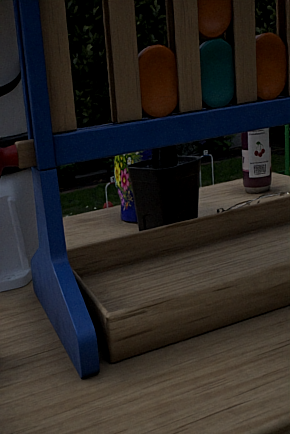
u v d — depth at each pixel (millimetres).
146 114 507
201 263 606
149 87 504
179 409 360
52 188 464
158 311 437
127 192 832
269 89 556
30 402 391
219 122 525
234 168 5103
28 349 472
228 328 463
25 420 370
